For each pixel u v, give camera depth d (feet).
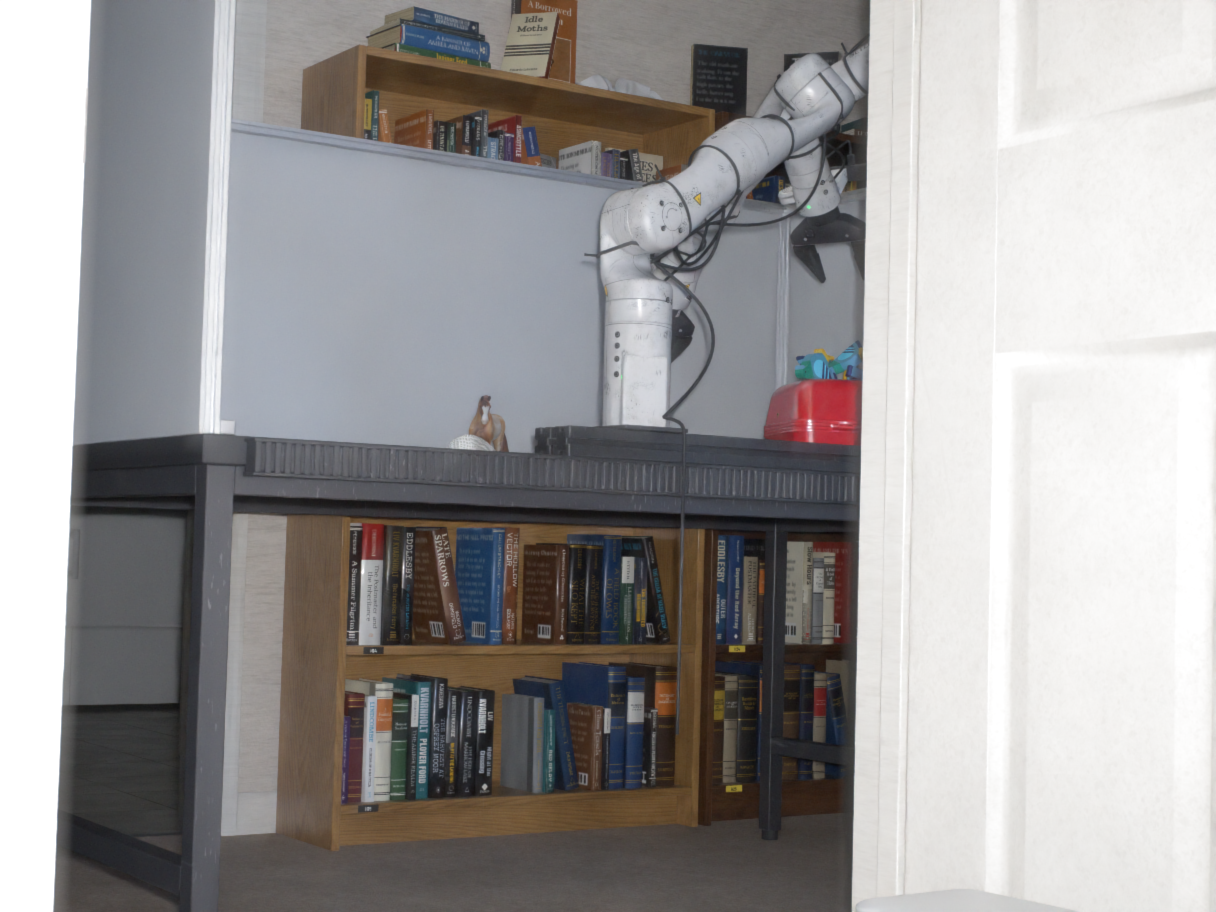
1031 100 6.202
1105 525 5.835
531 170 12.826
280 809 13.305
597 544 14.083
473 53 13.615
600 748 13.901
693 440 8.822
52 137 4.982
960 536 6.357
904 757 6.719
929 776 6.425
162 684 22.801
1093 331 5.903
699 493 8.660
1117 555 5.788
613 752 13.982
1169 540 5.622
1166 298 5.665
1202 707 5.513
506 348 12.741
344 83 13.059
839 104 9.520
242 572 13.281
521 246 12.826
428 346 12.420
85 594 22.226
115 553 22.433
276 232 11.860
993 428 6.253
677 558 14.525
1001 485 6.228
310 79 13.512
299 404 11.913
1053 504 6.022
